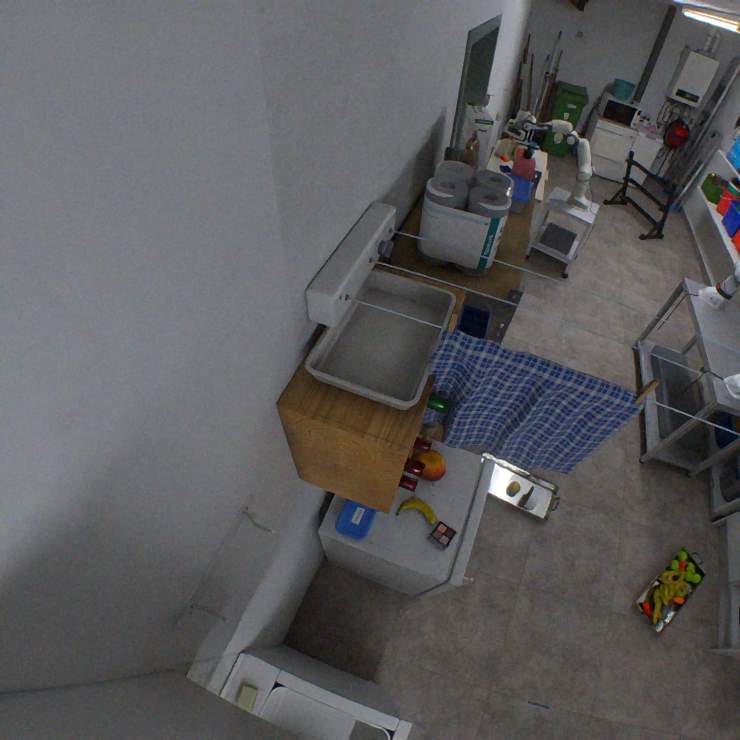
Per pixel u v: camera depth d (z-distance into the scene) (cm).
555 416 77.4
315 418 75.7
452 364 79.2
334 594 203.7
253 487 79.8
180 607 61.9
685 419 246.4
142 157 28.9
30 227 22.0
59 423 29.7
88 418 32.9
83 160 23.9
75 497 33.4
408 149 104.0
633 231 434.4
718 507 221.3
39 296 24.6
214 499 64.0
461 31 112.6
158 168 31.1
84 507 34.9
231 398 59.5
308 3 39.1
